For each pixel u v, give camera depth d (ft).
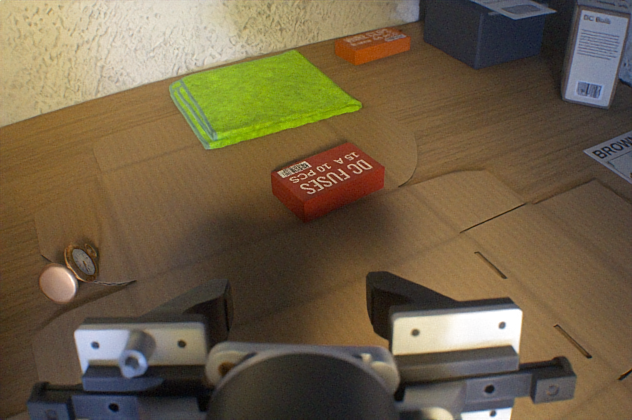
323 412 0.409
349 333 1.217
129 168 1.740
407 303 0.725
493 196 1.583
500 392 0.577
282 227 1.501
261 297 1.305
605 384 1.076
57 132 1.960
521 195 1.600
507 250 1.407
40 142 1.910
